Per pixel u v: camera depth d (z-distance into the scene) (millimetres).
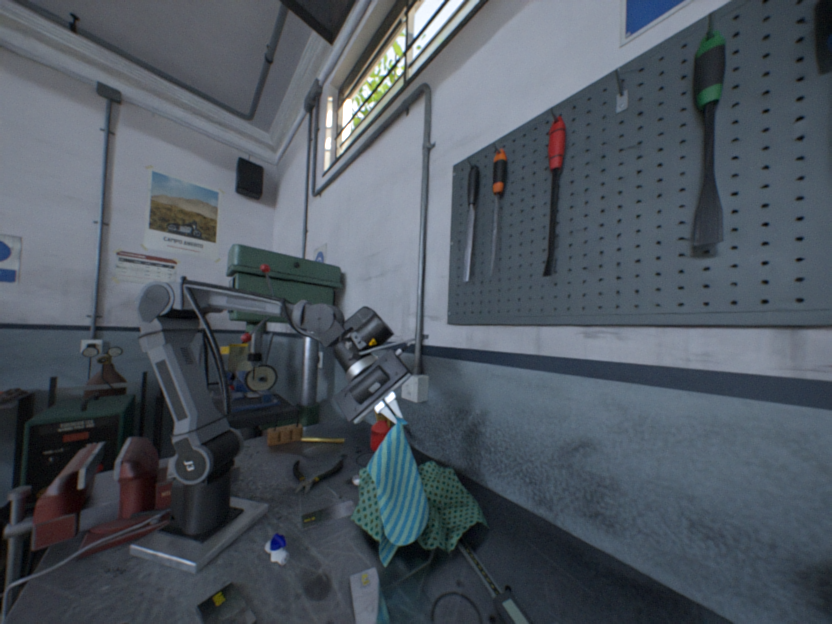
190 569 369
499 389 597
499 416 594
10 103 1416
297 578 368
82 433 1171
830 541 288
